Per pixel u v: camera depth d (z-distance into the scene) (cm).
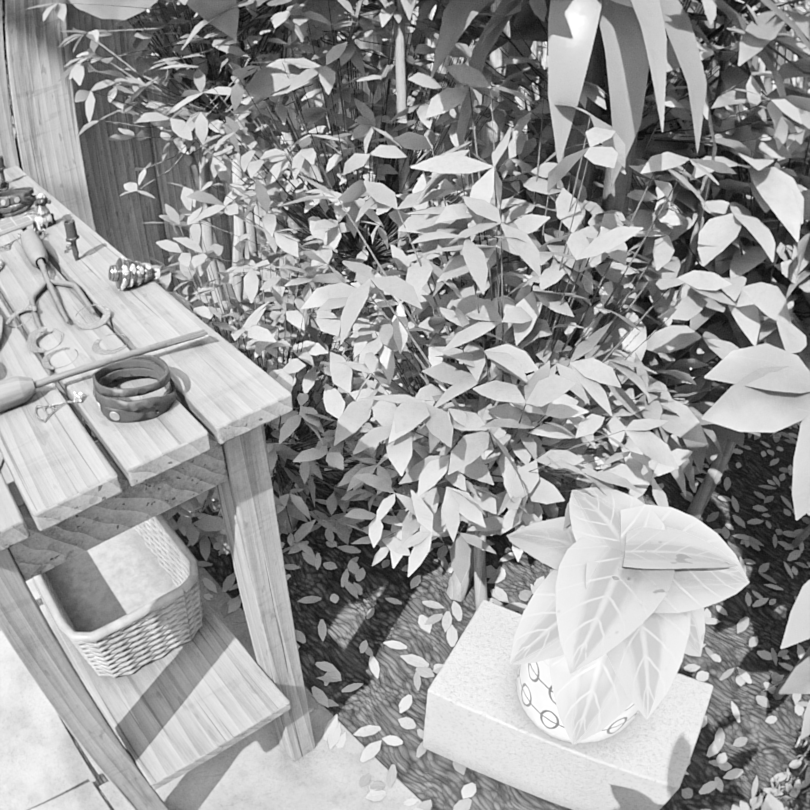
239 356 65.5
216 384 61.9
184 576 94.8
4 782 93.5
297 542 119.0
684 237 112.6
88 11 99.7
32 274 81.1
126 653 84.2
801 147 99.1
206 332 65.7
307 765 103.2
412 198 80.1
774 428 69.7
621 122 79.9
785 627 121.2
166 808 86.4
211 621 95.6
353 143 113.0
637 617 68.0
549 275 81.9
